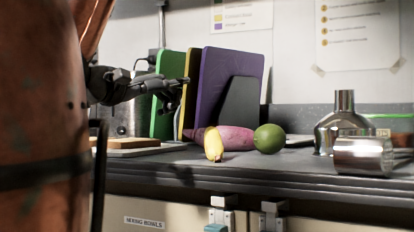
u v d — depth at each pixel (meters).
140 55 1.784
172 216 0.952
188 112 1.270
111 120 1.368
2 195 0.399
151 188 1.003
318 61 1.430
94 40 0.844
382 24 1.332
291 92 1.479
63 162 0.450
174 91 0.927
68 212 0.463
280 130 1.047
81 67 0.517
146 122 1.353
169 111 0.925
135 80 0.880
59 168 0.445
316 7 1.429
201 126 1.249
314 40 1.436
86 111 0.520
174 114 1.366
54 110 0.445
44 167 0.428
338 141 0.741
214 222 0.886
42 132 0.430
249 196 0.884
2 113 0.400
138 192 1.021
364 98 1.365
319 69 1.428
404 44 1.306
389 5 1.321
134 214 1.003
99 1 0.864
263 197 0.869
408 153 0.888
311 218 0.803
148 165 0.943
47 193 0.435
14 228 0.408
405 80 1.307
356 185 0.733
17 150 0.409
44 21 0.447
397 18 1.312
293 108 1.449
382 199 0.714
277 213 0.829
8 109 0.404
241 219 0.872
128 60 1.815
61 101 0.456
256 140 1.042
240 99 1.353
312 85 1.443
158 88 0.893
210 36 1.624
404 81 1.308
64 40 0.474
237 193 0.897
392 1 1.317
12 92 0.407
